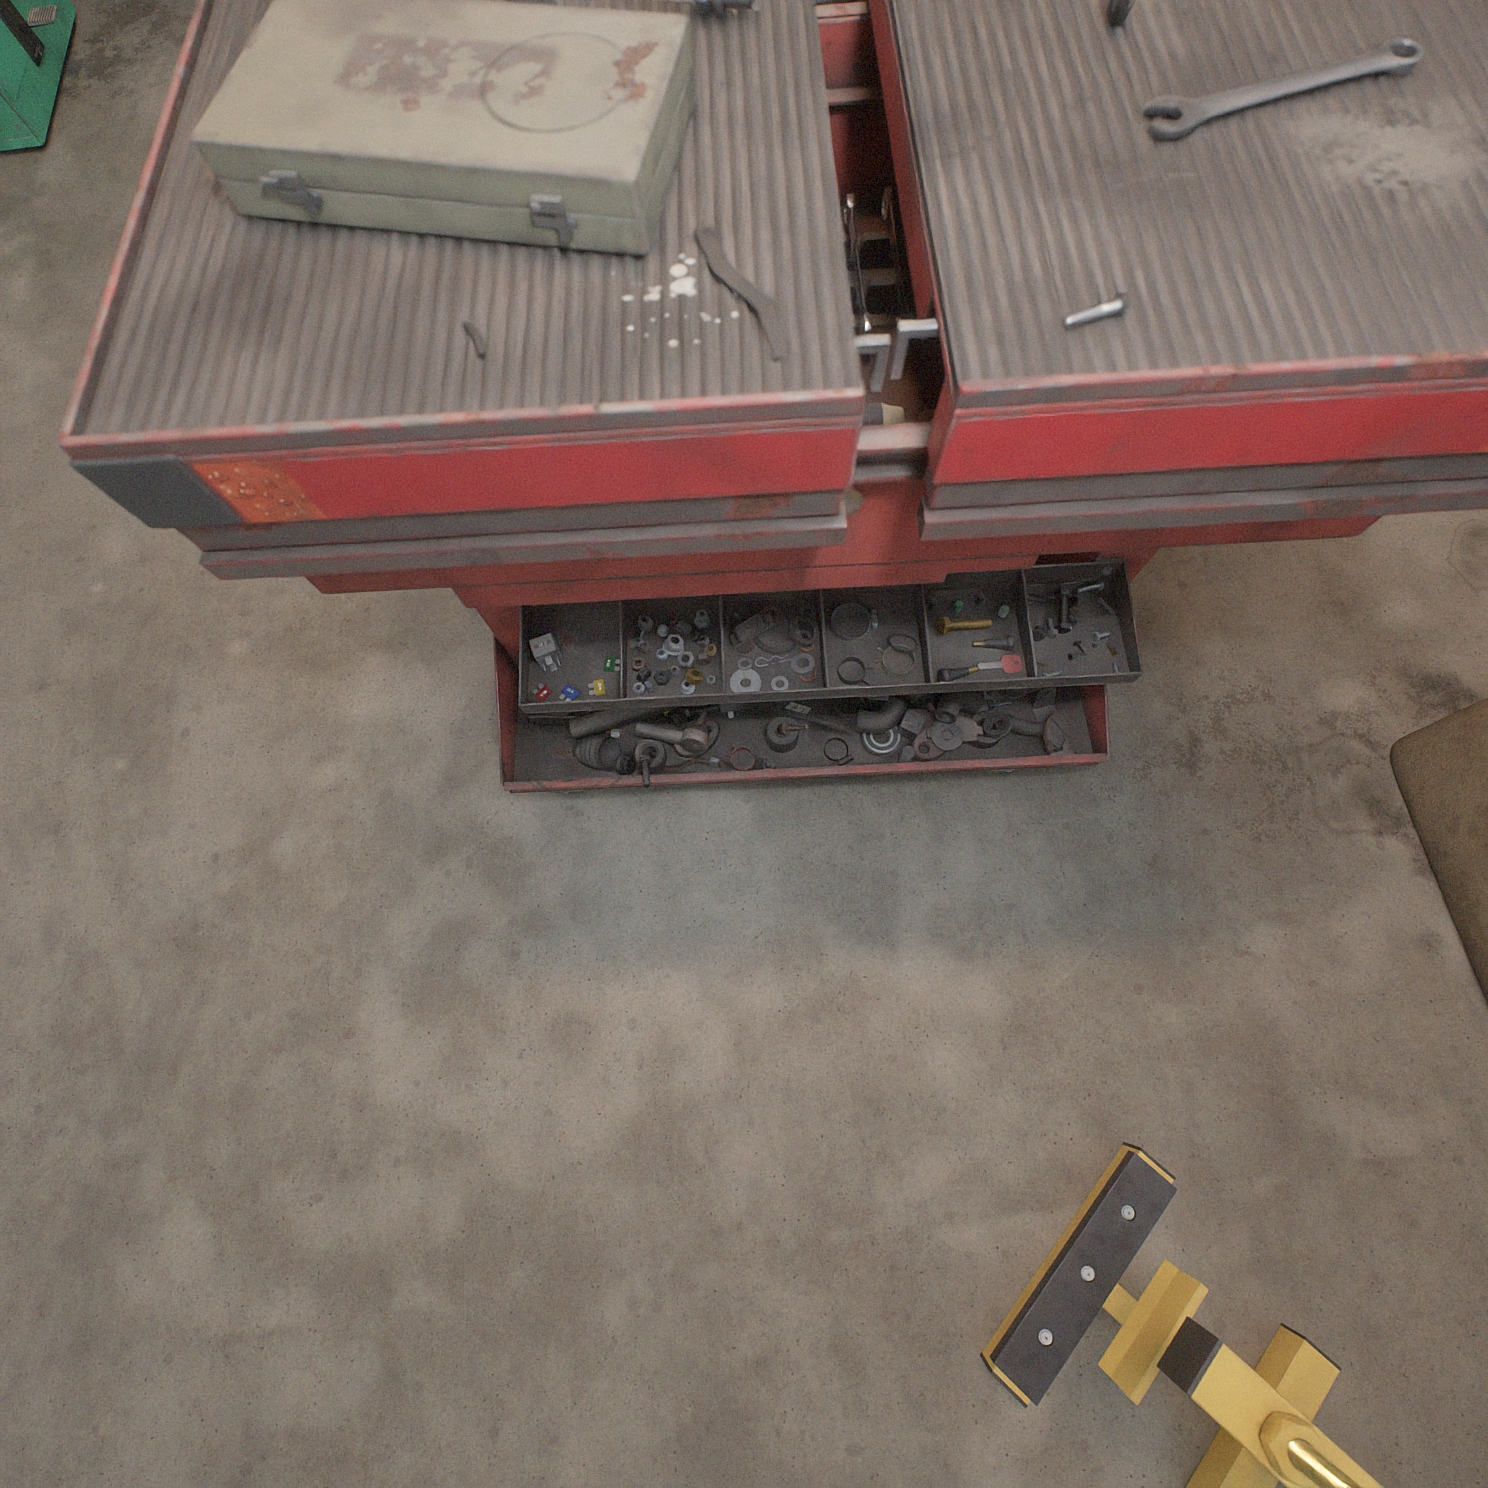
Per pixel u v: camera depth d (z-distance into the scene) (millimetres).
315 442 391
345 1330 962
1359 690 1187
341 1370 949
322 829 1182
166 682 1279
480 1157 1021
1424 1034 1023
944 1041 1045
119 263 427
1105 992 1057
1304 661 1207
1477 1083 1001
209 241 439
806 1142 1011
